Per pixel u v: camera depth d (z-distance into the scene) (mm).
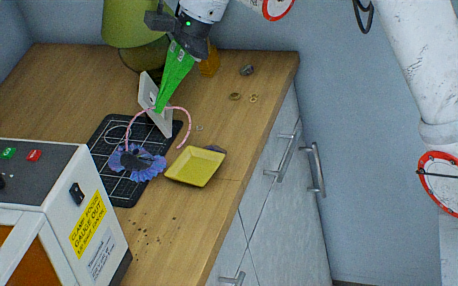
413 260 2174
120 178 1635
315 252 2150
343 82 1857
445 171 1201
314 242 2135
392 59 1777
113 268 1398
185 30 1531
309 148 1950
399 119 1879
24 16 2019
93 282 1341
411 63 1148
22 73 1971
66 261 1262
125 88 1853
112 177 1642
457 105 1157
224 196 1550
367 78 1830
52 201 1221
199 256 1454
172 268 1446
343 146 1984
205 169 1604
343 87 1867
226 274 1593
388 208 2076
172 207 1554
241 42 1870
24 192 1238
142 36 1675
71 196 1266
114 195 1603
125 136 1726
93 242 1333
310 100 1921
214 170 1575
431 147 1200
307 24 1784
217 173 1598
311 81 1883
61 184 1241
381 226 2126
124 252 1429
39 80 1937
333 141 1983
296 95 1924
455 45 1136
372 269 2247
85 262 1316
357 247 2207
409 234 2115
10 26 1981
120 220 1555
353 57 1804
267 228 1794
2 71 1964
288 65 1804
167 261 1460
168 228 1517
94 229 1333
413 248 2144
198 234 1492
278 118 1812
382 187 2035
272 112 1705
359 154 1986
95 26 1971
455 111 1160
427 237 2102
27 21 2027
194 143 1675
